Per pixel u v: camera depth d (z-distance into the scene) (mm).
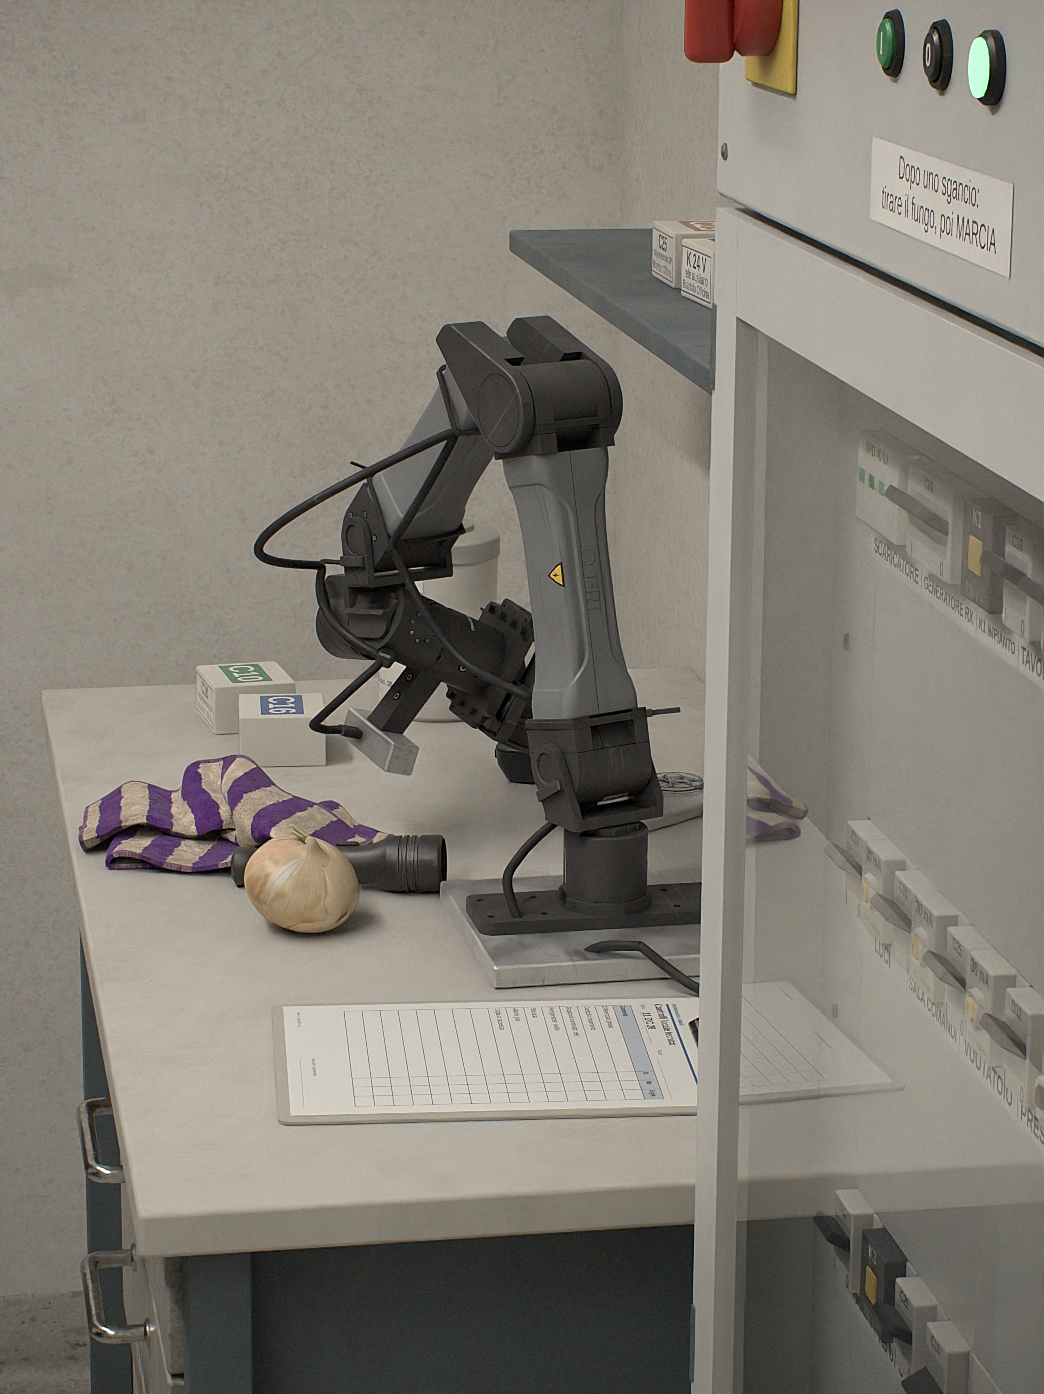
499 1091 2302
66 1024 3822
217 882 2754
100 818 2852
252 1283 2197
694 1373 1999
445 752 3136
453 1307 2225
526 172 3682
